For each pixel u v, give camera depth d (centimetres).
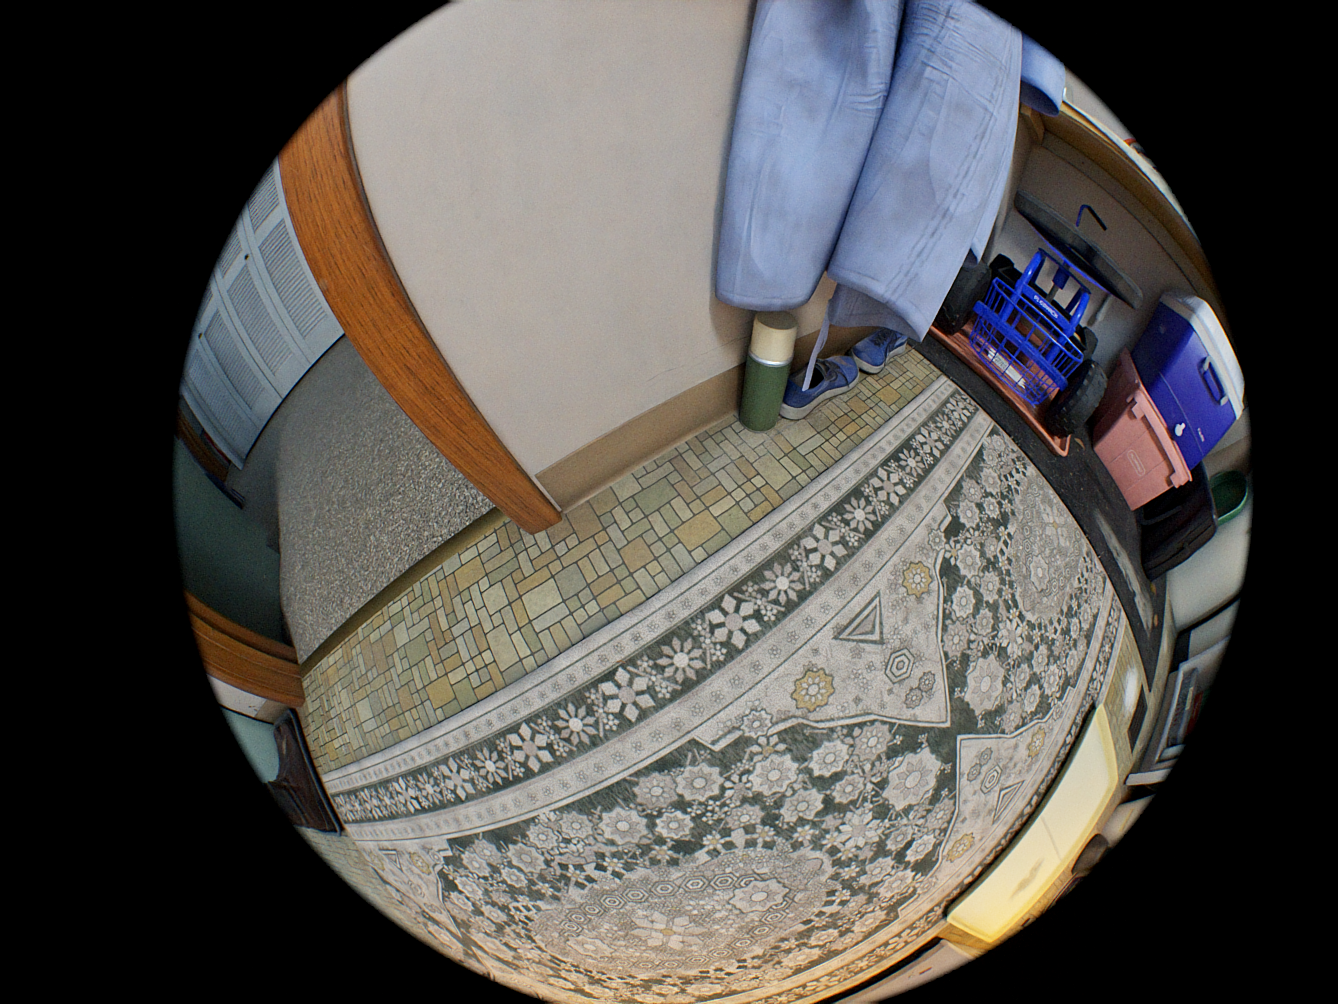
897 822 23.0
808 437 54.1
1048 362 51.3
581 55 7.7
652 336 34.5
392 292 12.8
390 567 39.2
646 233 24.3
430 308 16.8
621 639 36.5
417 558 40.7
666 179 20.8
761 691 34.5
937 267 18.2
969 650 35.2
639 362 36.2
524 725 30.1
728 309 38.2
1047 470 51.9
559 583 41.0
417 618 35.8
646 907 16.6
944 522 45.9
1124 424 42.5
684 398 45.9
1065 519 45.2
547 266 21.3
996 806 19.8
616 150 16.4
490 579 40.4
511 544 43.4
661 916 15.7
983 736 27.7
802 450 52.8
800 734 31.5
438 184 10.4
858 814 24.8
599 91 11.2
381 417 57.5
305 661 23.8
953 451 53.3
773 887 19.1
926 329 23.6
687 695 34.1
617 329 30.9
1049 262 62.7
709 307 36.1
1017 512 46.7
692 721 32.5
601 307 27.8
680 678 34.9
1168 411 23.5
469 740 27.4
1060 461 53.9
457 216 13.3
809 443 53.5
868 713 32.3
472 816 20.8
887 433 54.3
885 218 17.2
